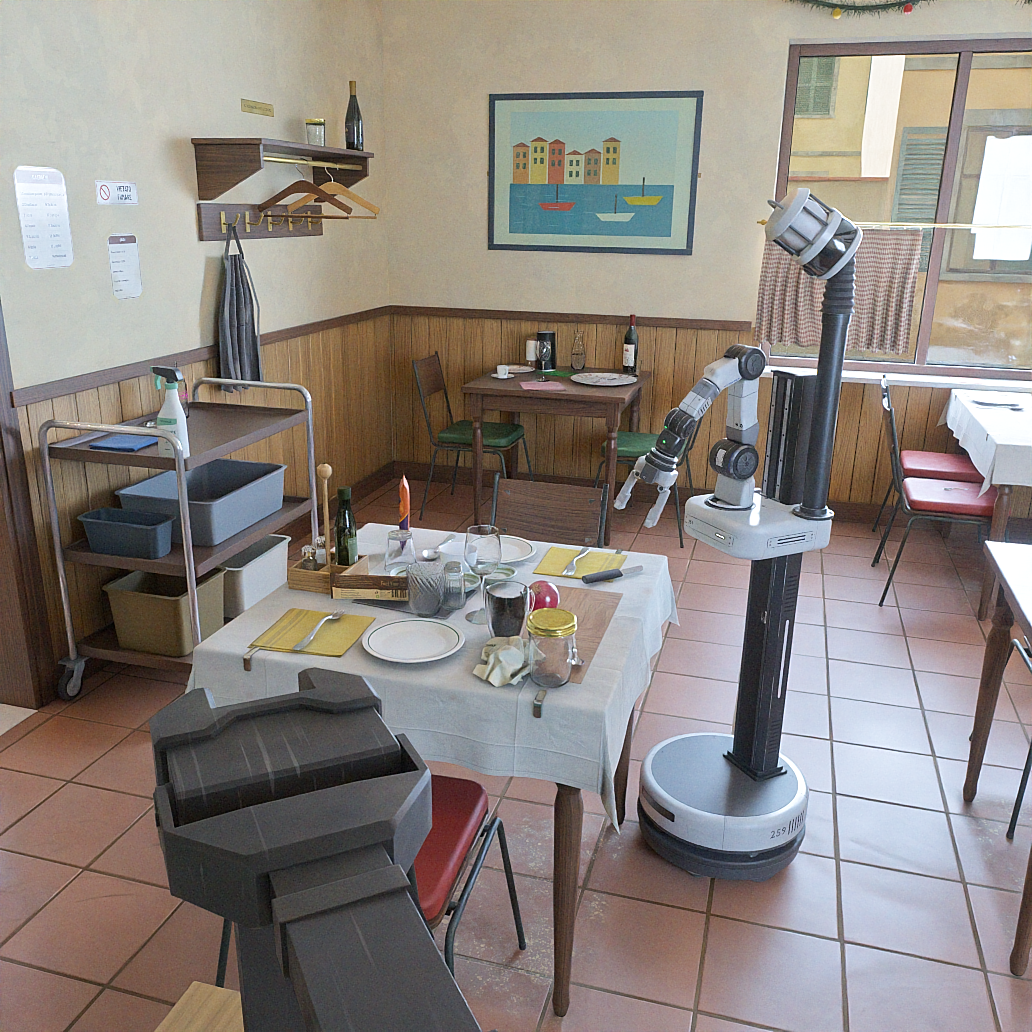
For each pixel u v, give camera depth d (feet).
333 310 15.778
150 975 6.699
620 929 7.197
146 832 8.214
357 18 15.548
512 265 17.046
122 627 10.304
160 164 11.192
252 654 6.004
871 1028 6.356
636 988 6.654
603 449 15.465
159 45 10.963
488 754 5.628
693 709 10.378
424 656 5.962
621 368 17.047
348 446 16.857
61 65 9.575
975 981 6.757
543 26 15.725
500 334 17.491
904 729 10.041
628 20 15.342
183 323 11.924
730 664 11.411
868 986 6.699
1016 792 8.980
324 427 15.914
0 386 9.194
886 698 10.681
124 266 10.767
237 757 1.259
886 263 15.184
